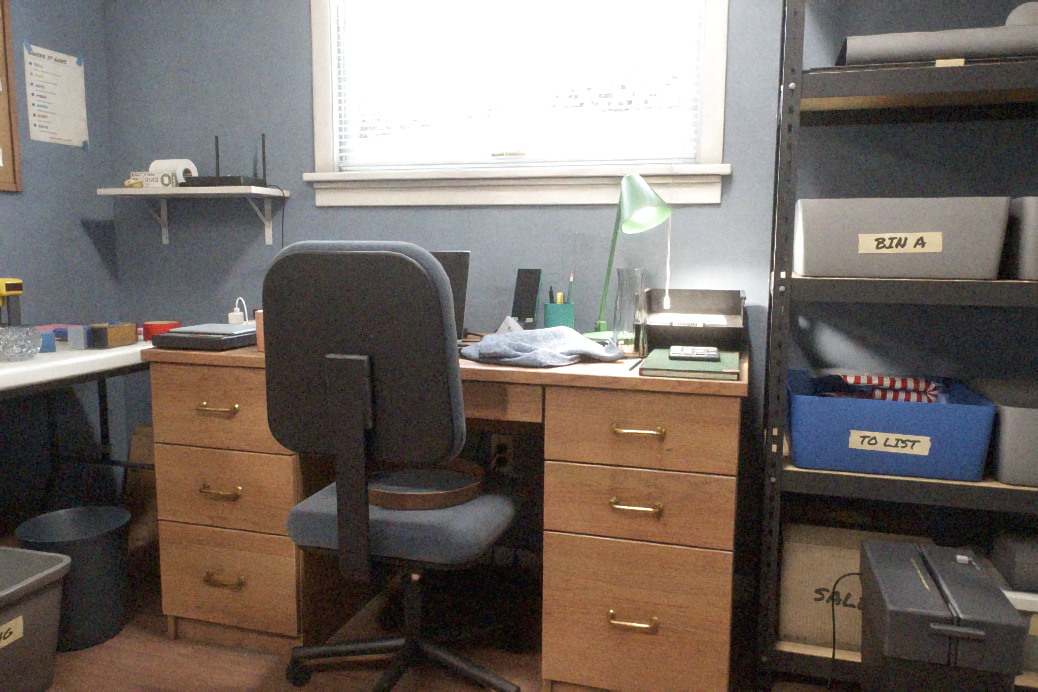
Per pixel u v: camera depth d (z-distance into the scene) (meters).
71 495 2.530
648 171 2.082
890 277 1.611
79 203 2.512
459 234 2.303
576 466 1.591
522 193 2.220
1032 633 1.645
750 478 2.144
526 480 1.824
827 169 1.997
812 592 1.757
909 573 1.440
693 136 2.088
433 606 2.165
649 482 1.551
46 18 2.367
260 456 1.808
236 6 2.426
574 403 1.577
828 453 1.681
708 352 1.638
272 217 2.477
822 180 2.004
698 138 2.111
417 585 1.725
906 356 1.995
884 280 1.600
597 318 2.214
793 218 1.633
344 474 1.437
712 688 1.564
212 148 2.510
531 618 2.099
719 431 1.500
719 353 1.731
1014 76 1.493
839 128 1.978
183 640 1.969
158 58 2.528
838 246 1.629
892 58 1.574
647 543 1.568
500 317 2.297
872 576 1.460
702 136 2.067
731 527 1.515
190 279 2.593
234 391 1.808
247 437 1.812
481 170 2.215
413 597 1.725
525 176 2.182
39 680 1.717
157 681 1.784
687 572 1.551
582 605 1.623
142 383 2.700
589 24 2.170
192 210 2.559
